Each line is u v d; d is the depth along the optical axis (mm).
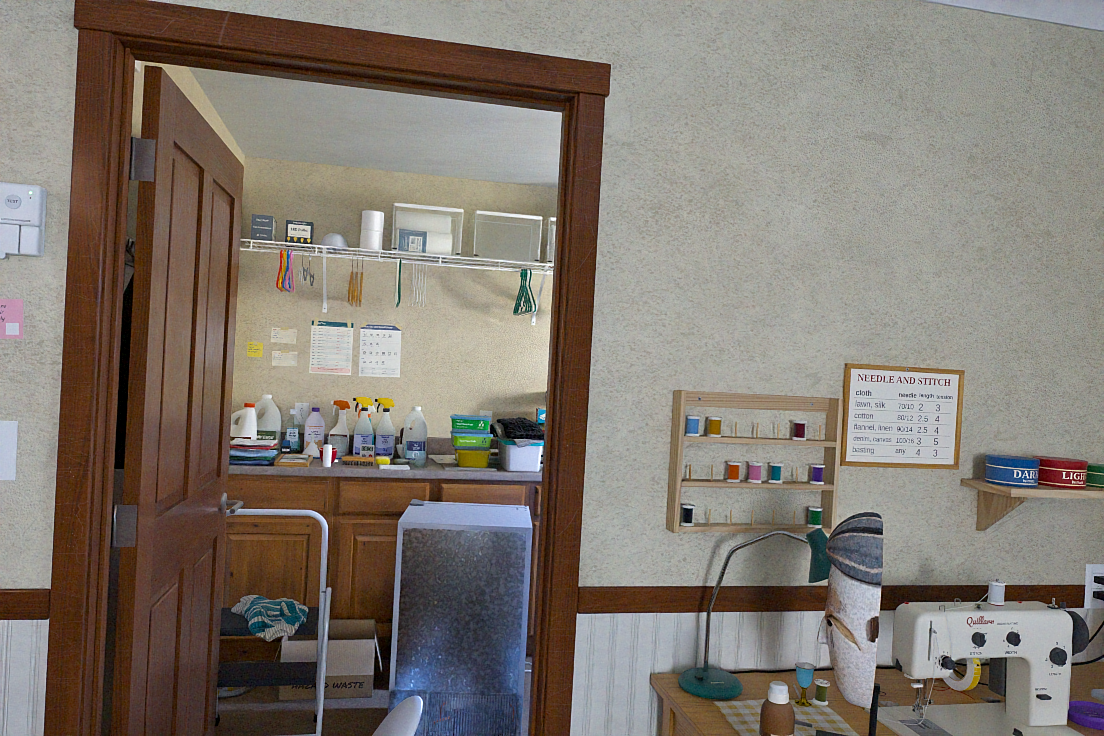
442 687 2921
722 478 1878
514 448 3971
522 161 4031
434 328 4460
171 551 2009
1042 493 1867
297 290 4304
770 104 1884
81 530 1579
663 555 1851
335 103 3264
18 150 1559
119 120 1629
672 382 1847
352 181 4353
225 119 3579
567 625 1788
